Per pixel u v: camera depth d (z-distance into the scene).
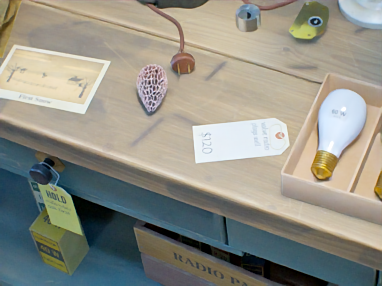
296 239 1.049
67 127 1.131
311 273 1.174
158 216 1.238
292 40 1.189
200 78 1.161
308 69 1.155
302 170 1.056
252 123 1.109
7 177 1.903
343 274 1.141
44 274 1.750
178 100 1.142
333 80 1.101
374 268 1.022
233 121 1.114
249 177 1.061
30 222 1.827
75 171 1.249
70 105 1.152
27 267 1.763
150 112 1.134
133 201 1.238
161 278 1.697
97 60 1.196
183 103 1.139
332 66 1.156
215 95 1.142
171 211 1.212
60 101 1.157
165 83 1.137
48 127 1.134
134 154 1.096
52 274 1.748
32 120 1.143
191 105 1.136
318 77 1.146
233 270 1.528
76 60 1.199
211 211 1.087
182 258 1.590
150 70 1.129
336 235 1.006
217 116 1.121
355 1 1.203
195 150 1.090
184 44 1.203
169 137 1.108
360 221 1.011
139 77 1.139
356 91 1.098
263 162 1.072
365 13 1.190
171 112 1.131
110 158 1.101
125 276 1.733
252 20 1.188
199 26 1.220
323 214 1.021
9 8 1.251
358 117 1.042
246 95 1.138
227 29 1.212
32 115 1.149
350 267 1.121
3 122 1.155
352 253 1.018
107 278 1.733
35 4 1.276
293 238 1.050
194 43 1.201
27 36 1.237
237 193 1.049
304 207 1.029
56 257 1.711
